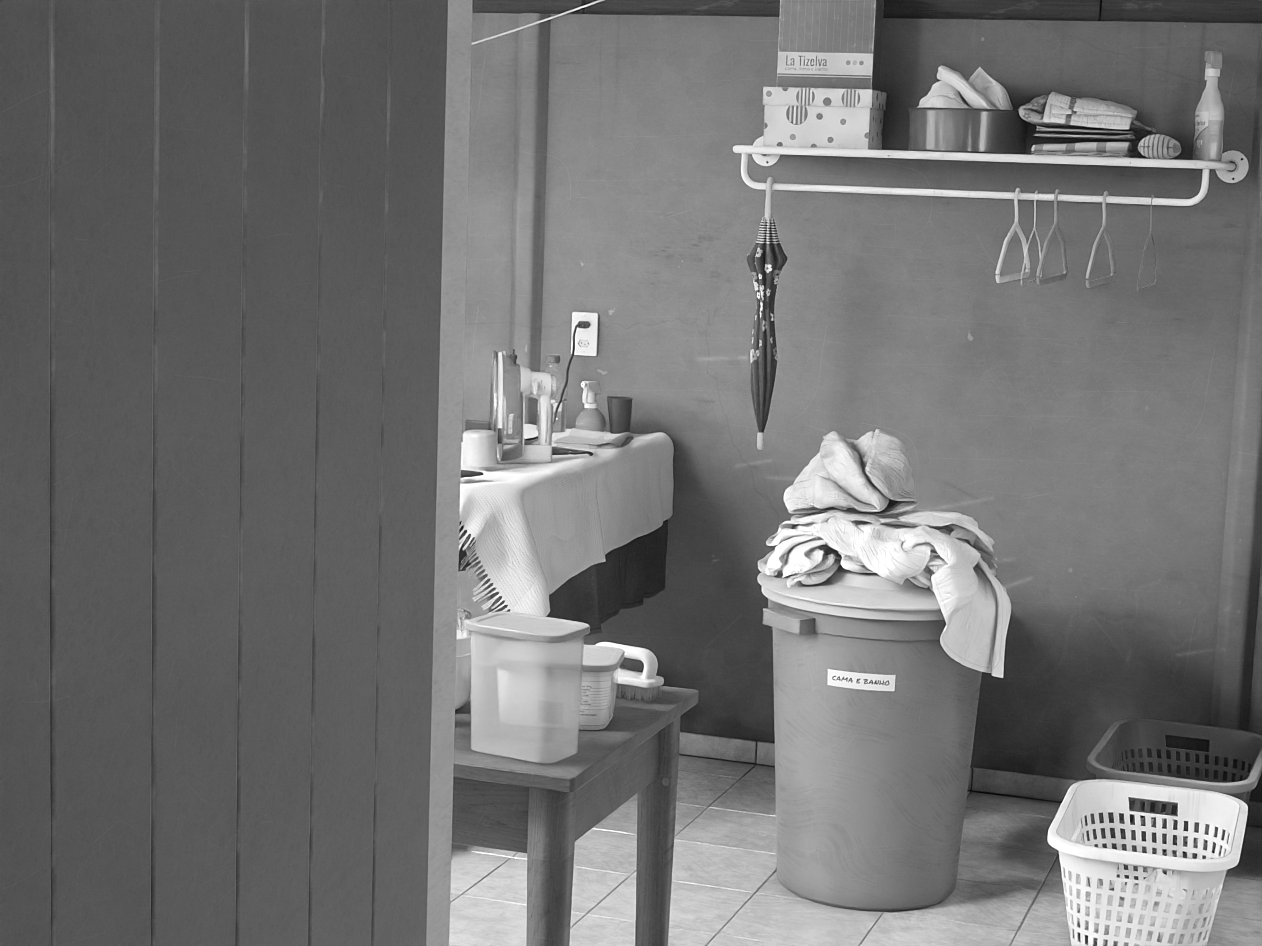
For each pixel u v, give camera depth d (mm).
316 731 1261
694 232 5961
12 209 928
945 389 5786
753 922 4814
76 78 968
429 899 1564
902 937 4751
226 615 1143
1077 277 5639
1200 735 5573
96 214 992
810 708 4878
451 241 1511
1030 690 5808
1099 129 5577
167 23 1040
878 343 5831
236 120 1113
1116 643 5718
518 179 6081
